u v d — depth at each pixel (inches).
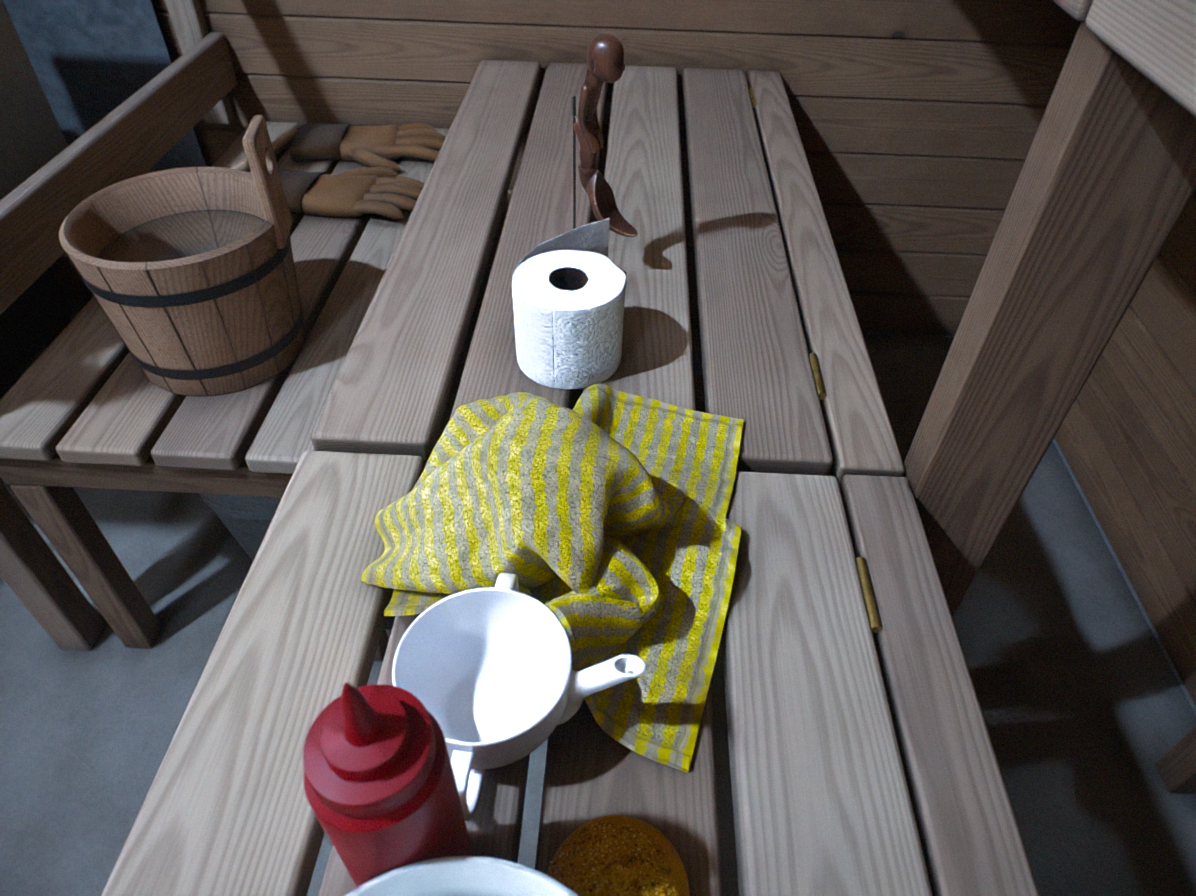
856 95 53.09
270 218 32.00
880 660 21.27
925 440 24.63
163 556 48.06
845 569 22.78
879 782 18.38
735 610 21.70
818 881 16.84
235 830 17.34
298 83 54.31
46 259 37.16
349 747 11.51
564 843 16.50
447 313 31.47
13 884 35.03
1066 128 17.48
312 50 52.78
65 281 66.46
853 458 26.16
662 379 28.78
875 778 18.45
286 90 54.68
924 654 20.93
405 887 12.59
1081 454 53.65
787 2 49.46
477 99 47.31
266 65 53.59
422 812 12.05
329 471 25.14
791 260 35.27
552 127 44.60
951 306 64.00
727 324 31.32
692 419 27.03
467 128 44.27
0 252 34.41
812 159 56.24
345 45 52.46
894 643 21.15
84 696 41.46
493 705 19.23
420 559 20.85
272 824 17.44
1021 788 39.00
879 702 19.83
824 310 32.30
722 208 38.18
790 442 26.54
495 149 42.39
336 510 23.98
